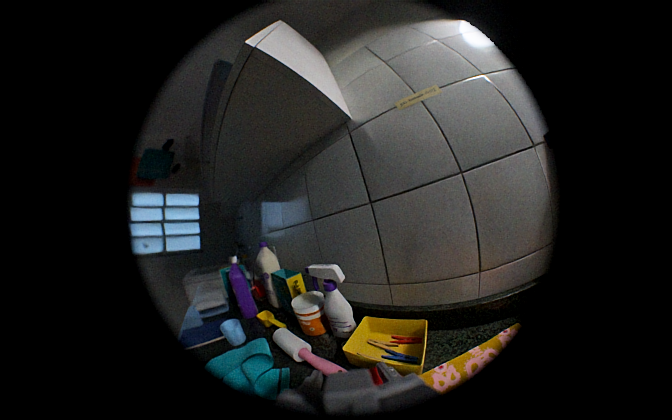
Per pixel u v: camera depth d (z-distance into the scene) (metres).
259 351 0.128
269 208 0.591
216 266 1.025
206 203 1.212
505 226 0.115
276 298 0.383
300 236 0.429
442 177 0.193
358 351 0.160
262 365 0.100
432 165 0.203
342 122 0.315
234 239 1.452
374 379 0.064
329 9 0.253
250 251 0.900
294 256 0.458
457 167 0.174
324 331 0.238
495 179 0.129
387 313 0.222
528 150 0.073
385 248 0.257
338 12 0.283
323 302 0.282
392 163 0.250
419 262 0.213
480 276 0.135
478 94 0.120
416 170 0.222
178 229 0.812
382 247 0.261
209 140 0.214
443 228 0.191
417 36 0.157
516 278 0.080
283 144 0.338
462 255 0.164
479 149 0.144
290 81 0.161
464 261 0.160
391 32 0.200
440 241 0.192
